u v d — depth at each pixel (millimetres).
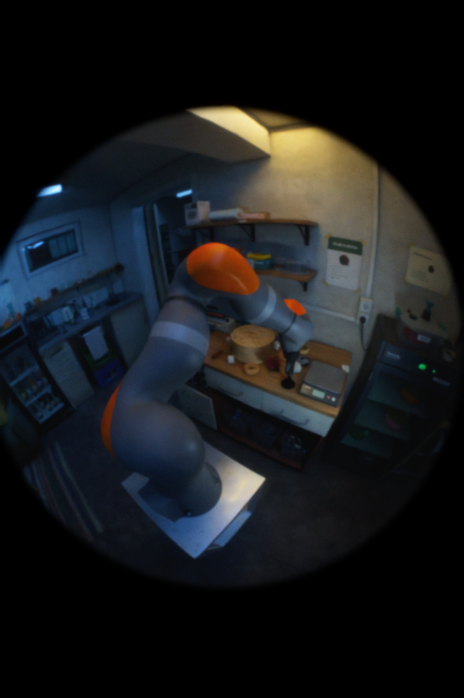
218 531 438
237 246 1304
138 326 2478
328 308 1144
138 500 520
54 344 1537
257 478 595
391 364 693
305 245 1024
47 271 1599
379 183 544
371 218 688
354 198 683
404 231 601
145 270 2201
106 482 1236
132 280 2380
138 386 361
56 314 1871
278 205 969
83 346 2129
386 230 669
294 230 1010
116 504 1081
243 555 795
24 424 1195
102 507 1033
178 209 2813
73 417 1826
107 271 2189
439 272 555
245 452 1516
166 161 1090
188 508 478
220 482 583
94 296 2279
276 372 1060
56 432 1611
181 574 674
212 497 507
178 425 338
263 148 697
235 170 955
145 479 597
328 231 889
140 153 828
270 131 664
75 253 1881
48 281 1652
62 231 1599
